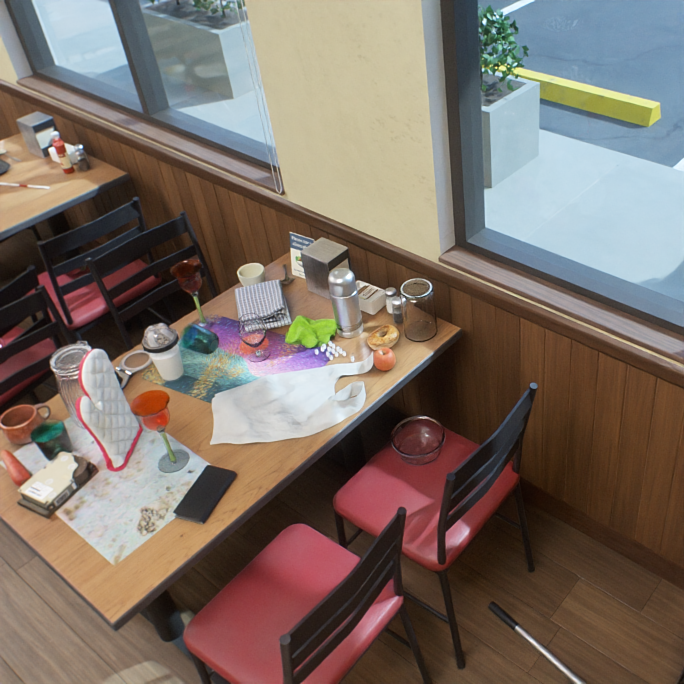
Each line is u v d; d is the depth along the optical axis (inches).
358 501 87.84
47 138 132.98
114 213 111.81
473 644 94.47
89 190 124.15
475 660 92.92
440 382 108.73
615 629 95.40
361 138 92.42
